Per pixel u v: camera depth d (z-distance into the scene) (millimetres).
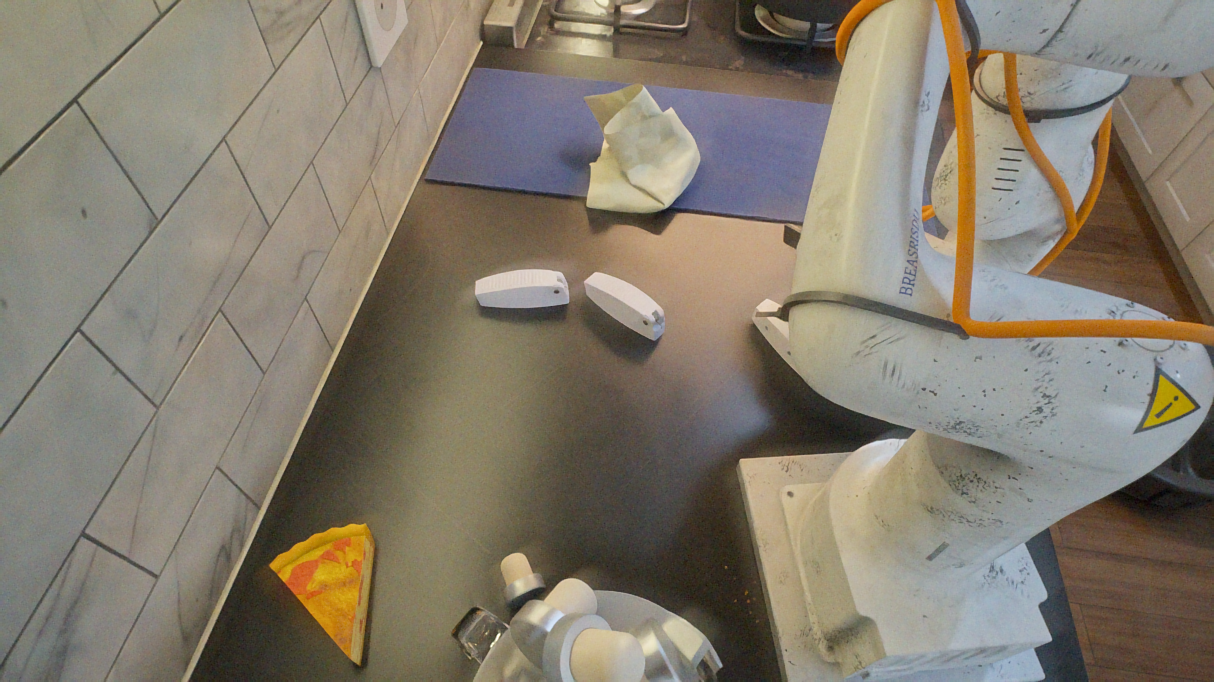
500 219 713
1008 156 415
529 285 619
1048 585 499
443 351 609
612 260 682
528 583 459
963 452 327
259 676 446
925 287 268
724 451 557
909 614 394
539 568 495
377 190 648
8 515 297
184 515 421
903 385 272
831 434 570
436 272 665
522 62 893
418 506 520
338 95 546
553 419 570
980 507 327
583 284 662
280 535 503
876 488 414
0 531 294
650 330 614
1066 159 412
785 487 515
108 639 369
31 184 287
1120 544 1478
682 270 677
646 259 685
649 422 572
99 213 326
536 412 574
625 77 879
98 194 323
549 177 750
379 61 593
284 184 485
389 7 596
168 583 414
